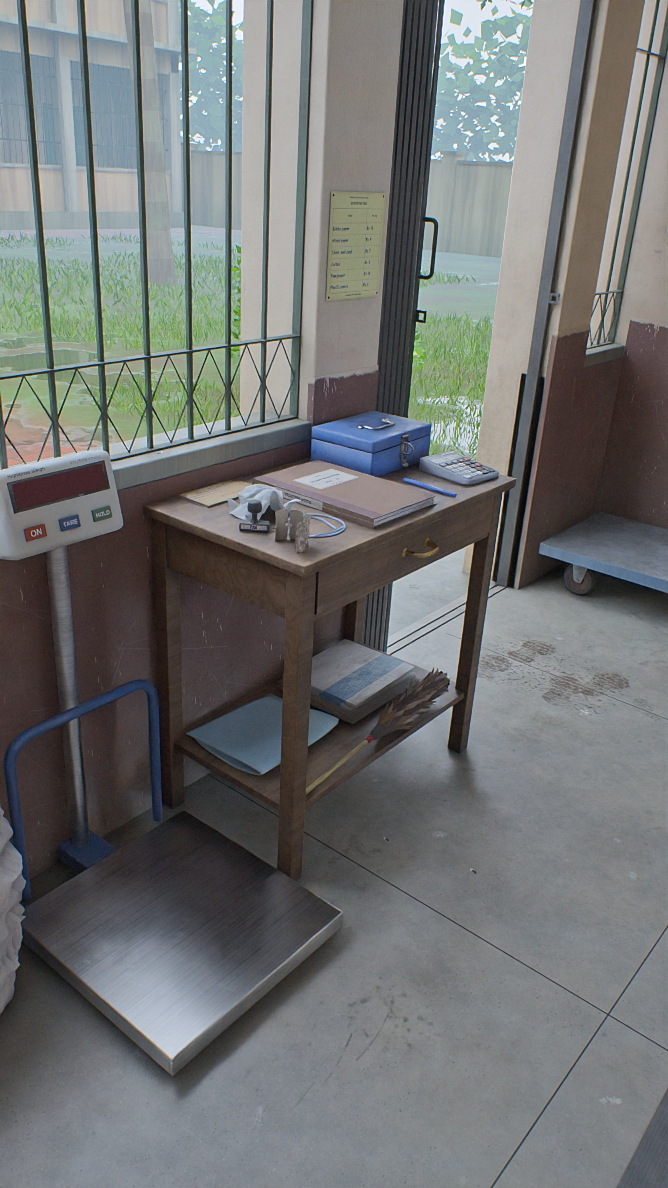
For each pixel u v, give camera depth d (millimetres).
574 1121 1482
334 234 2019
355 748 2039
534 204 2928
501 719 2583
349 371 2217
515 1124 1472
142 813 2133
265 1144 1422
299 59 1891
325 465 2064
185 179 1739
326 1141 1431
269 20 1772
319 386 2147
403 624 3106
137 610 1917
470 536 2069
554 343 3026
